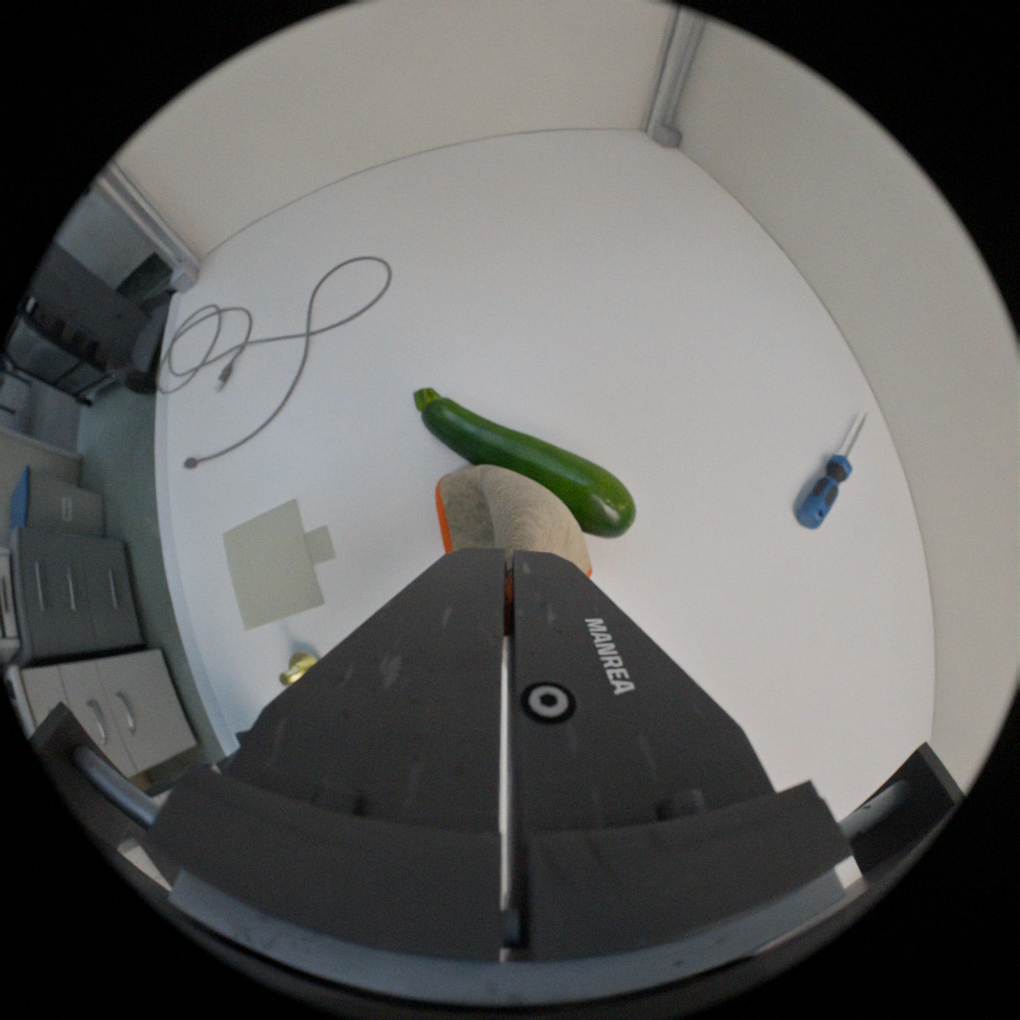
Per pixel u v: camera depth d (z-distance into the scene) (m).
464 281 0.332
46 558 0.532
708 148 0.340
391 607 0.066
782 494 0.299
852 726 0.259
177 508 0.298
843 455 0.286
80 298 0.591
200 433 0.311
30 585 0.429
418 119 0.316
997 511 0.153
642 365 0.317
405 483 0.301
